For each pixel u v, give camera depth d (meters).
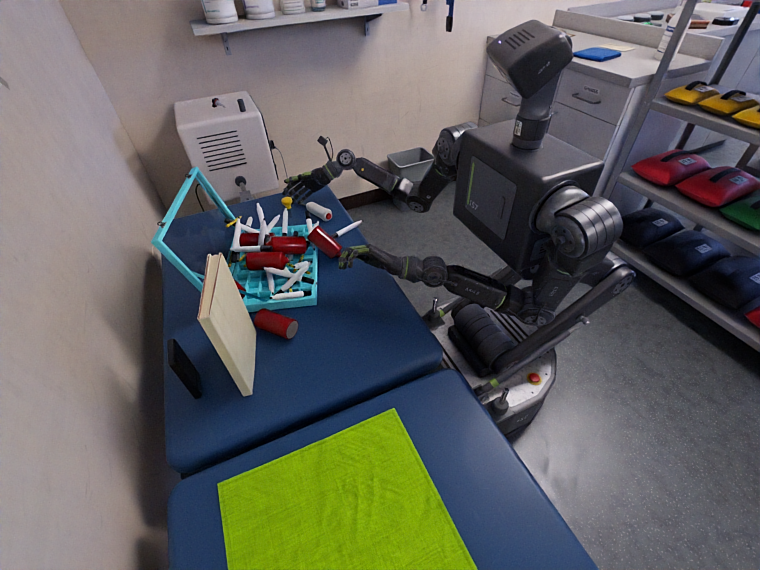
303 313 0.984
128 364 0.933
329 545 0.610
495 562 0.587
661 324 1.686
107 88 1.577
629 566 1.066
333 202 1.377
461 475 0.681
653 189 1.635
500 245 0.878
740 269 1.545
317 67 1.858
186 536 0.628
